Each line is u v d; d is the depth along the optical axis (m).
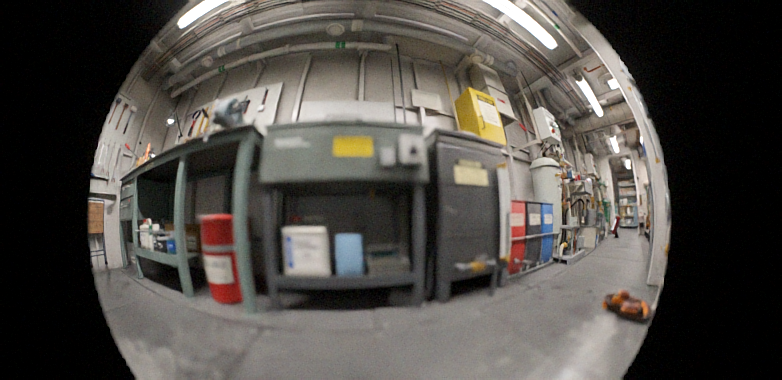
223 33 0.472
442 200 0.817
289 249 0.750
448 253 0.823
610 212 1.589
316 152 0.692
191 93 0.881
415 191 0.790
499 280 0.907
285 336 0.521
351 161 0.717
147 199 0.570
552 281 0.772
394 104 1.298
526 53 0.727
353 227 1.333
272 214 0.708
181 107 0.909
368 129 0.728
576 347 0.207
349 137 0.715
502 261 0.891
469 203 0.844
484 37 0.813
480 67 1.260
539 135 1.202
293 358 0.409
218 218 0.631
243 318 0.568
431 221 0.917
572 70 0.597
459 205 0.833
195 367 0.183
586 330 0.239
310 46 0.986
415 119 1.419
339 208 1.243
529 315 0.526
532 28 0.387
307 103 1.190
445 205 0.820
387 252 1.055
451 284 1.081
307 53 1.207
